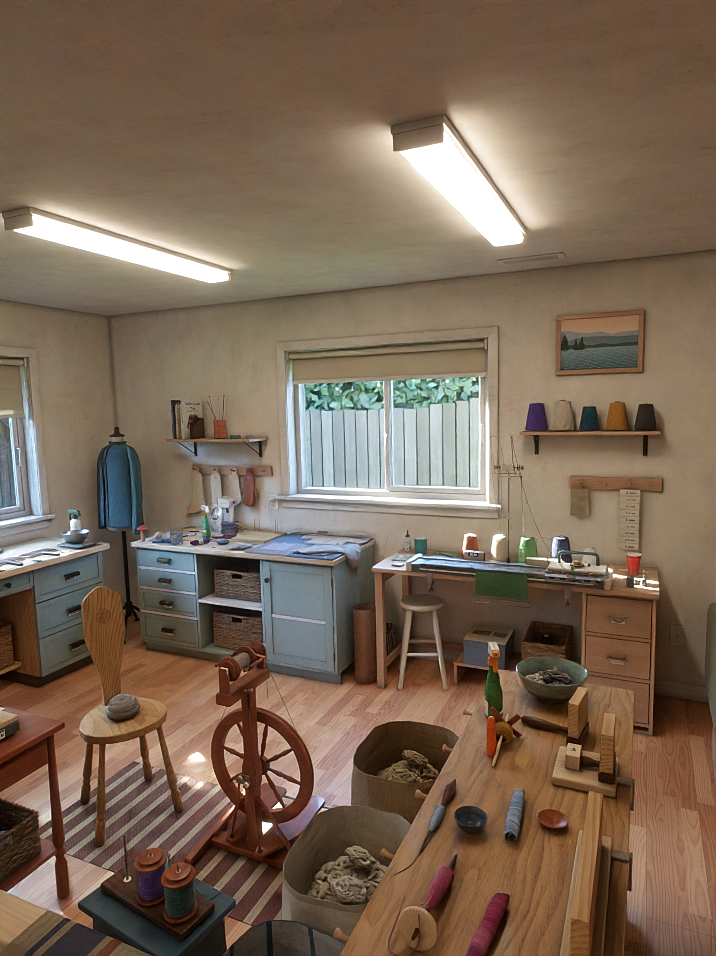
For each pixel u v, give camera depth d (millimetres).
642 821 2485
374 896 1194
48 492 4460
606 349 3441
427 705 3481
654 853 2309
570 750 1568
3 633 3750
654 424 3292
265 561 3838
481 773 1581
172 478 4837
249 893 2162
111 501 4506
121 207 2290
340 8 1172
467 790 1513
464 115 1622
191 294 4068
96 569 4142
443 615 4034
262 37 1258
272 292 4067
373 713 3406
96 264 3171
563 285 3504
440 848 1319
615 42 1306
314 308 4162
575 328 3494
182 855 2354
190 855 2308
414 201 2303
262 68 1373
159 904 1716
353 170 1984
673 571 3440
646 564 3493
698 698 3451
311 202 2286
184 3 1147
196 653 4210
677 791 2669
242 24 1214
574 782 1505
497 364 3693
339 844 1966
